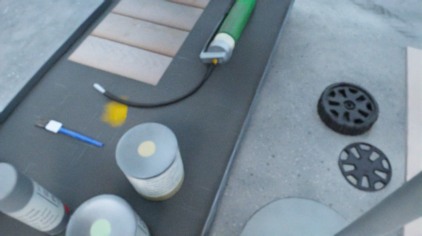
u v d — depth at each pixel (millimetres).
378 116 839
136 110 738
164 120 718
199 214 586
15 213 452
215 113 725
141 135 544
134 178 508
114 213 465
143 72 810
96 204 474
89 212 467
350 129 826
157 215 588
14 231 576
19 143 694
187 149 670
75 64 838
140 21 937
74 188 626
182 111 732
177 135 692
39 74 806
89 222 458
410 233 677
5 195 413
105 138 694
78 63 840
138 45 873
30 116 739
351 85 905
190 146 674
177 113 729
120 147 530
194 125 706
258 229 699
